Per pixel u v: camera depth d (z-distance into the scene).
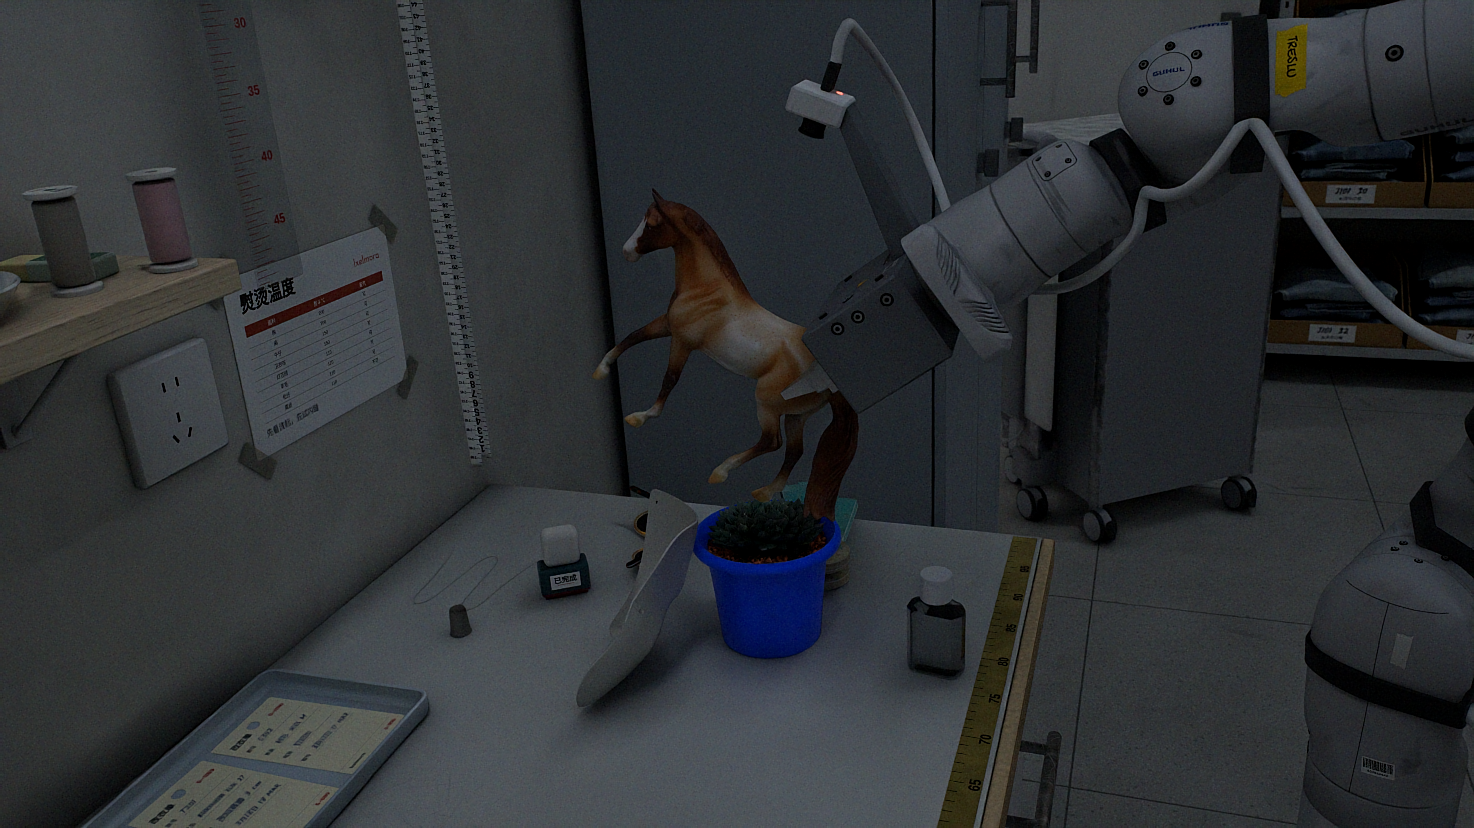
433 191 1.085
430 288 1.157
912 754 0.819
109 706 0.823
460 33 1.177
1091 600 2.425
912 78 1.287
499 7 1.242
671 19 1.350
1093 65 2.942
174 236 0.688
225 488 0.914
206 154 0.873
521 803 0.795
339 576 1.053
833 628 0.975
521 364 1.336
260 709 0.907
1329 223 3.671
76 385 0.780
